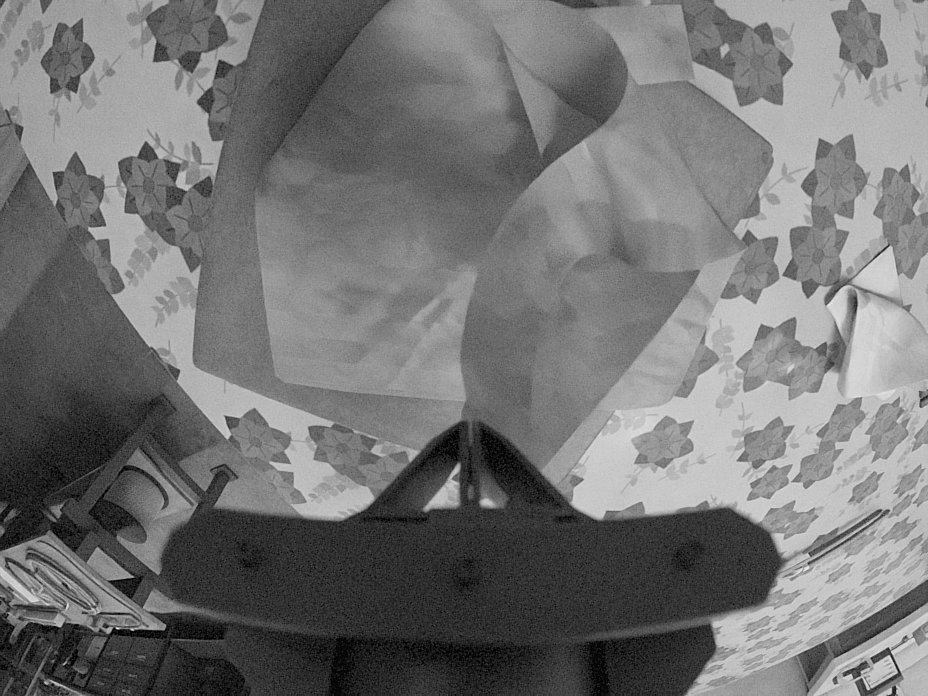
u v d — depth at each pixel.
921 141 0.212
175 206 0.277
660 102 0.195
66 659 3.045
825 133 0.228
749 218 0.267
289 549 0.066
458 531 0.069
